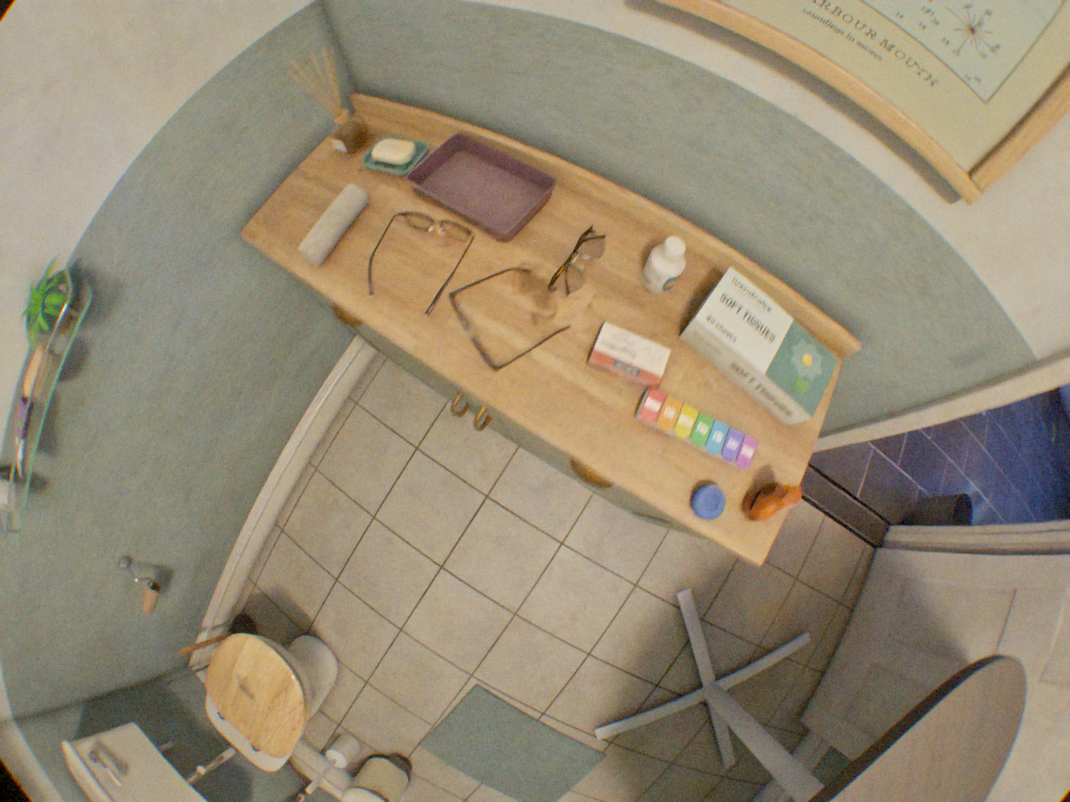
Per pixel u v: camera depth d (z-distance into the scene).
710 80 0.364
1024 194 0.171
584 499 1.370
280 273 0.853
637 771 1.096
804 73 0.282
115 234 0.382
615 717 1.168
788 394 0.504
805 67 0.261
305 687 0.834
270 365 0.985
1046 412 1.452
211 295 0.679
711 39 0.312
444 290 0.611
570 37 0.401
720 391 0.577
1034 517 1.265
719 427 0.538
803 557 1.308
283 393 1.098
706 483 0.545
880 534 1.317
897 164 0.291
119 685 0.562
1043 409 1.458
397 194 0.660
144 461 0.642
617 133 0.528
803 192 0.423
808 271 0.535
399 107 0.661
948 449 1.403
